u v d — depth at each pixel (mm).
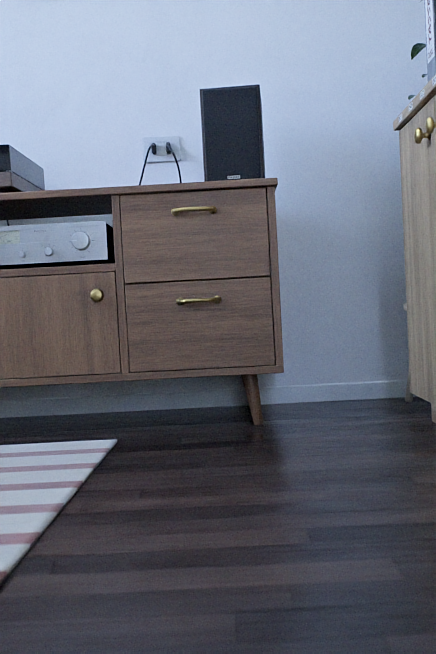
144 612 813
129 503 1268
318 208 2368
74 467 1548
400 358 2382
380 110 2354
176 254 1935
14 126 2372
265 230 1929
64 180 2376
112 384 2399
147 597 854
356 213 2367
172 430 1985
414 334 1846
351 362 2385
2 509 1245
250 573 912
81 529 1133
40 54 2362
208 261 1935
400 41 2345
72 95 2366
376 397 2378
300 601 820
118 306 1942
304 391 2381
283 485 1335
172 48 2356
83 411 2393
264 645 719
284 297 2380
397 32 2344
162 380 2396
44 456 1683
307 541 1020
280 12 2347
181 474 1471
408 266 1871
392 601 806
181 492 1324
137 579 912
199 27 2352
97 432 2018
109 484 1413
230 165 2032
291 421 2029
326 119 2357
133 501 1280
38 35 2360
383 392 2377
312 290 2378
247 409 2298
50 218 2381
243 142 2027
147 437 1899
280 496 1262
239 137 2027
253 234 1930
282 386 2384
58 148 2373
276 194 2368
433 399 1700
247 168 2029
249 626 764
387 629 740
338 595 830
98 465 1590
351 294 2377
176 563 961
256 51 2352
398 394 2377
